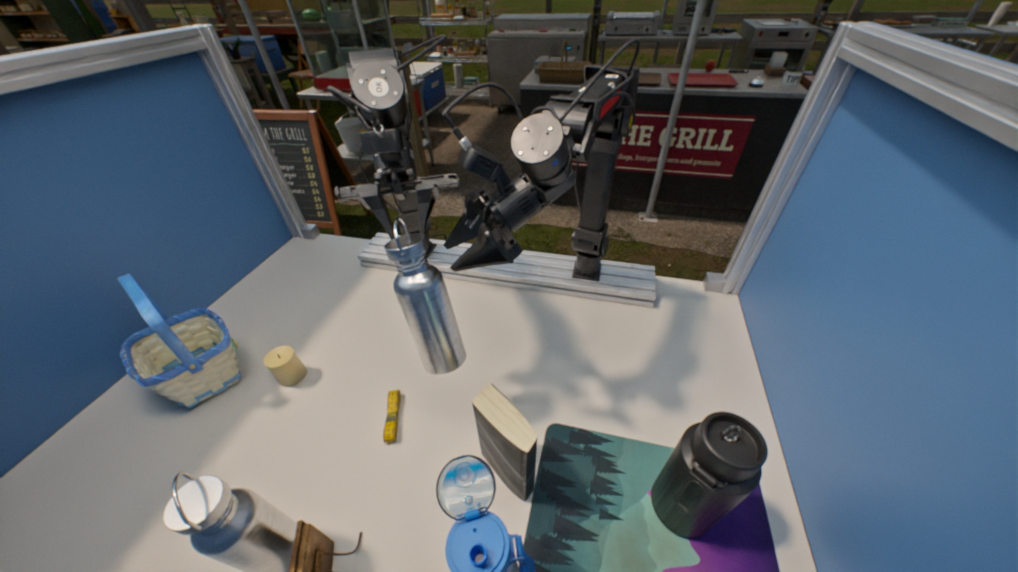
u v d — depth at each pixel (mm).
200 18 5326
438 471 633
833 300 567
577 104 481
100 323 751
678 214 2919
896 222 469
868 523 444
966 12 5305
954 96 371
